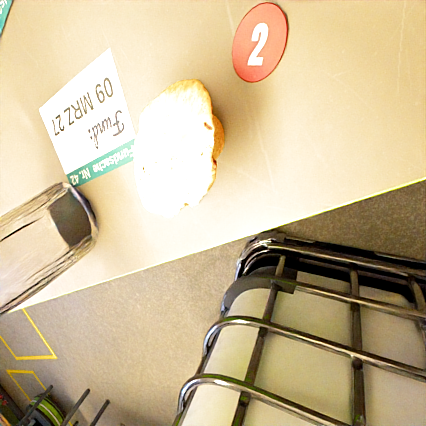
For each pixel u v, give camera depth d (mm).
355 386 598
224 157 221
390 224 897
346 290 852
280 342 724
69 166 304
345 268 926
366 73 159
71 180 314
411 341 698
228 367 696
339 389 618
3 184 379
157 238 297
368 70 158
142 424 2657
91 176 295
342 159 185
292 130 190
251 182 221
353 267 913
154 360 1985
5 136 330
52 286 456
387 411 575
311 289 819
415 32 143
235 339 765
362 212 918
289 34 167
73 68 244
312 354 690
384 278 883
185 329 1650
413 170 171
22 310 2652
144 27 202
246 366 681
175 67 205
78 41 230
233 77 191
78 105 259
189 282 1445
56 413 3480
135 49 212
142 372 2154
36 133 304
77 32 227
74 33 228
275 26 166
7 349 3482
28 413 3100
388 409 578
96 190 304
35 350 3028
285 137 194
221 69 192
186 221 269
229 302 990
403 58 150
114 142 261
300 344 715
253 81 185
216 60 191
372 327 739
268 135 199
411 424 553
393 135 167
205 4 178
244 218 239
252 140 205
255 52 176
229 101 200
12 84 286
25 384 3893
